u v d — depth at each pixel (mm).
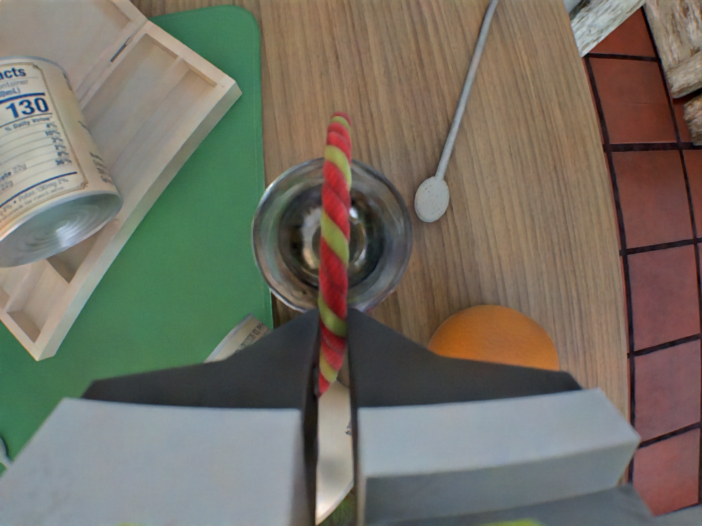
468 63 252
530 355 182
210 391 57
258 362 69
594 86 1190
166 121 238
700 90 1167
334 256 96
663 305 1176
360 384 60
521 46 254
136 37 223
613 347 250
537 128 252
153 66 238
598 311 251
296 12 249
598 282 251
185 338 238
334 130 110
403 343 80
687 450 1168
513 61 253
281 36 248
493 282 249
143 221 239
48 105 160
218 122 242
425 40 251
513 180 251
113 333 236
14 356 233
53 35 191
